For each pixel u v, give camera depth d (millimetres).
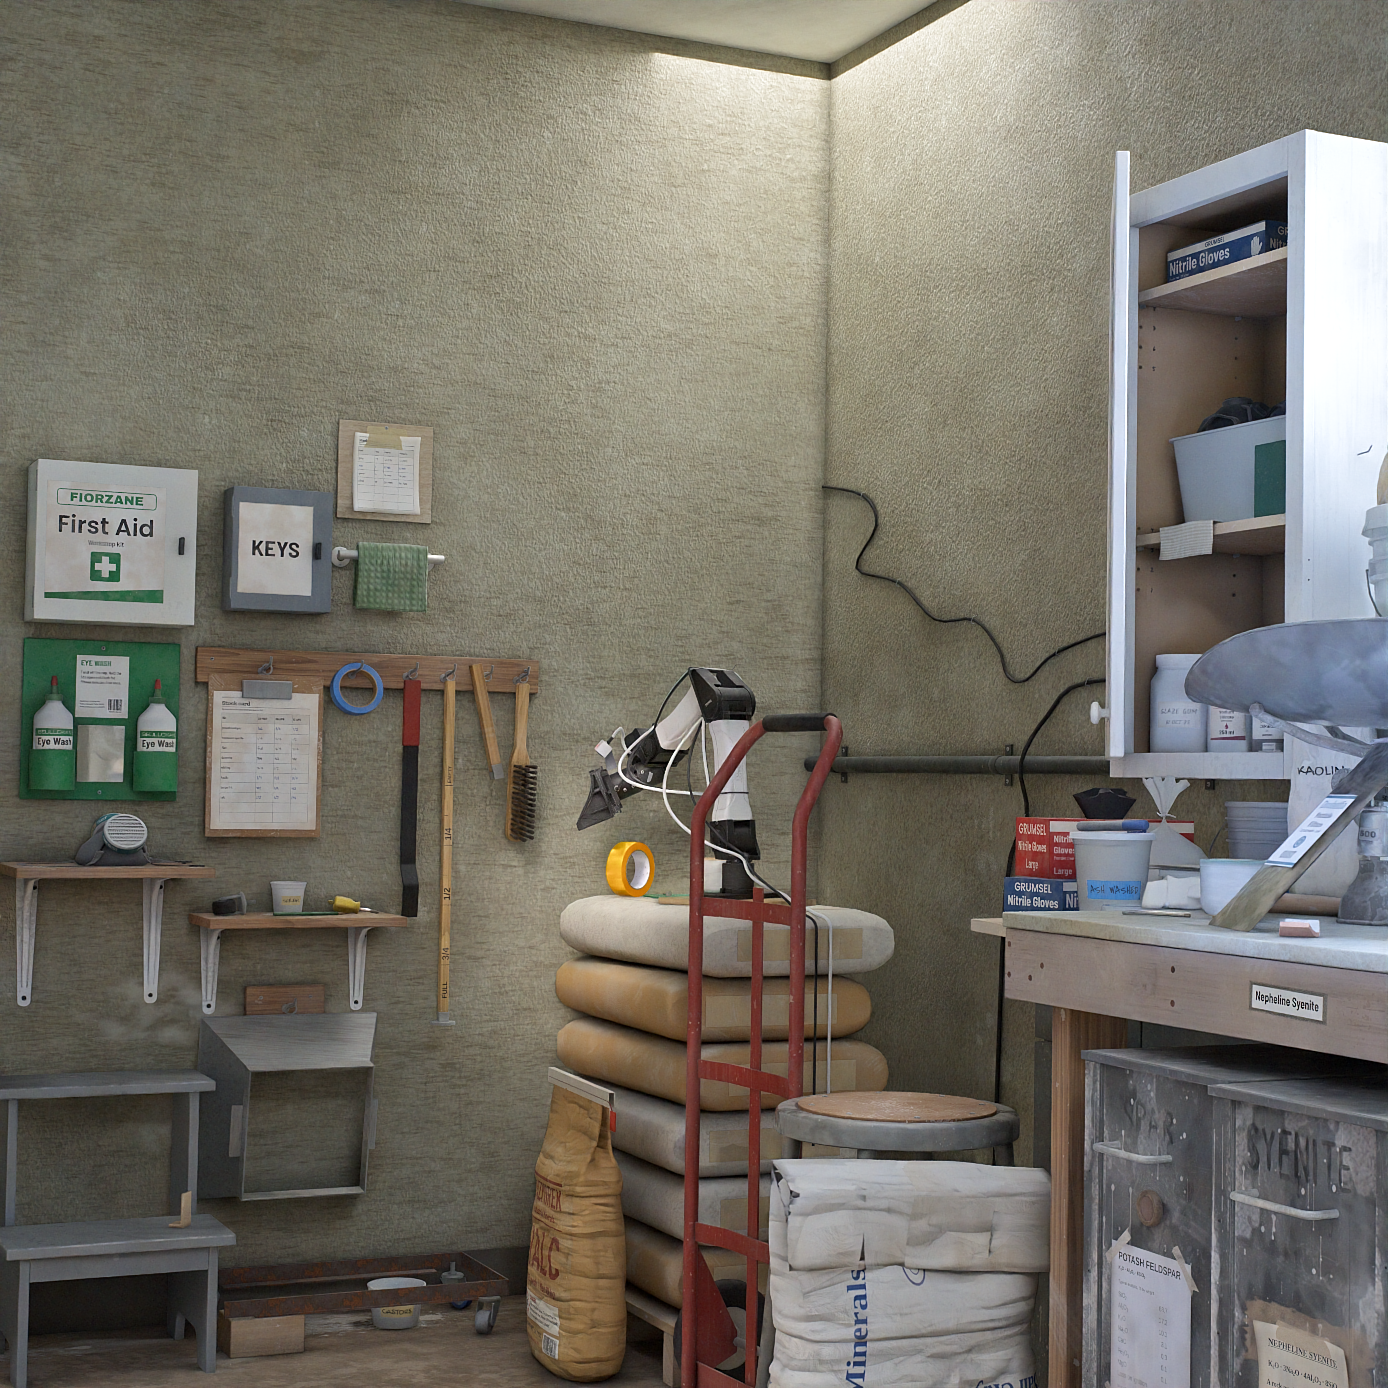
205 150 4566
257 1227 4548
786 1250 2946
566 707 4855
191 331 4544
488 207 4814
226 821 4482
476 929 4757
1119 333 3199
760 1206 4184
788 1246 2859
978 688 4509
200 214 4558
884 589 4864
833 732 3755
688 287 5003
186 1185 4293
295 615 4615
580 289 4896
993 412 4491
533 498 4837
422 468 4730
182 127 4548
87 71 4473
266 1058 4383
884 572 4866
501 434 4811
